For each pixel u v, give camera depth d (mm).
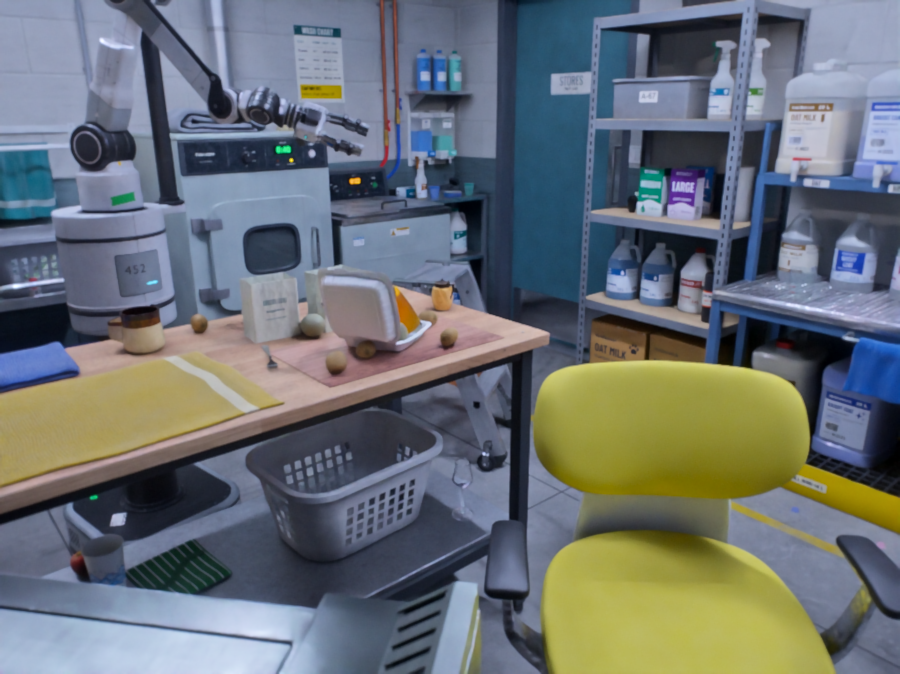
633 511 1497
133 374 1526
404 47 4207
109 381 1487
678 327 3060
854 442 2603
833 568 2239
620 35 3624
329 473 2240
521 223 4446
